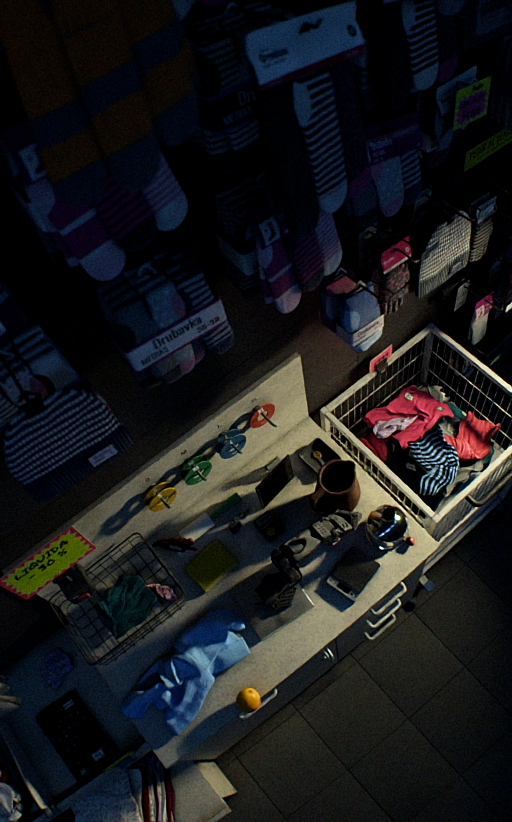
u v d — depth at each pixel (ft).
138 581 5.748
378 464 6.115
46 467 3.411
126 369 4.311
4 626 5.553
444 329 7.498
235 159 3.223
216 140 3.051
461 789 6.512
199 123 2.991
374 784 6.728
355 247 5.090
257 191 3.558
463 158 5.112
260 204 3.269
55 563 4.406
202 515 5.972
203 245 3.979
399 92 3.338
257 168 3.737
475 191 5.609
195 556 5.913
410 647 7.542
